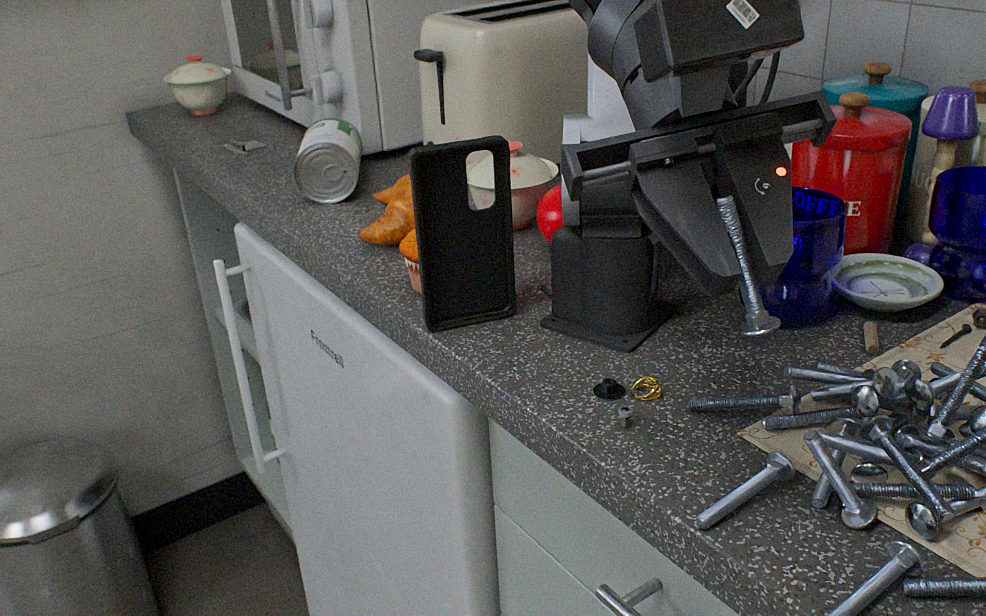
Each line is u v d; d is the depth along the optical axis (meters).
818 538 0.536
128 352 1.674
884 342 0.732
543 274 0.874
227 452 1.874
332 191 1.069
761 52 0.428
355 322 0.935
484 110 1.040
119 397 1.694
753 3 0.413
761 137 0.482
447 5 1.175
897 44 0.994
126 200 1.576
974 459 0.546
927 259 0.839
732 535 0.542
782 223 0.466
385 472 0.986
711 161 0.504
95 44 1.461
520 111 1.053
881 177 0.807
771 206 0.471
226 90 1.463
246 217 1.111
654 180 0.479
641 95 0.498
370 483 1.039
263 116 1.432
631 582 0.690
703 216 0.469
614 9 0.519
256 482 1.771
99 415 1.684
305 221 1.025
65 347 1.603
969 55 0.932
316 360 1.068
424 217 0.742
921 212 0.881
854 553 0.524
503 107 1.041
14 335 1.545
